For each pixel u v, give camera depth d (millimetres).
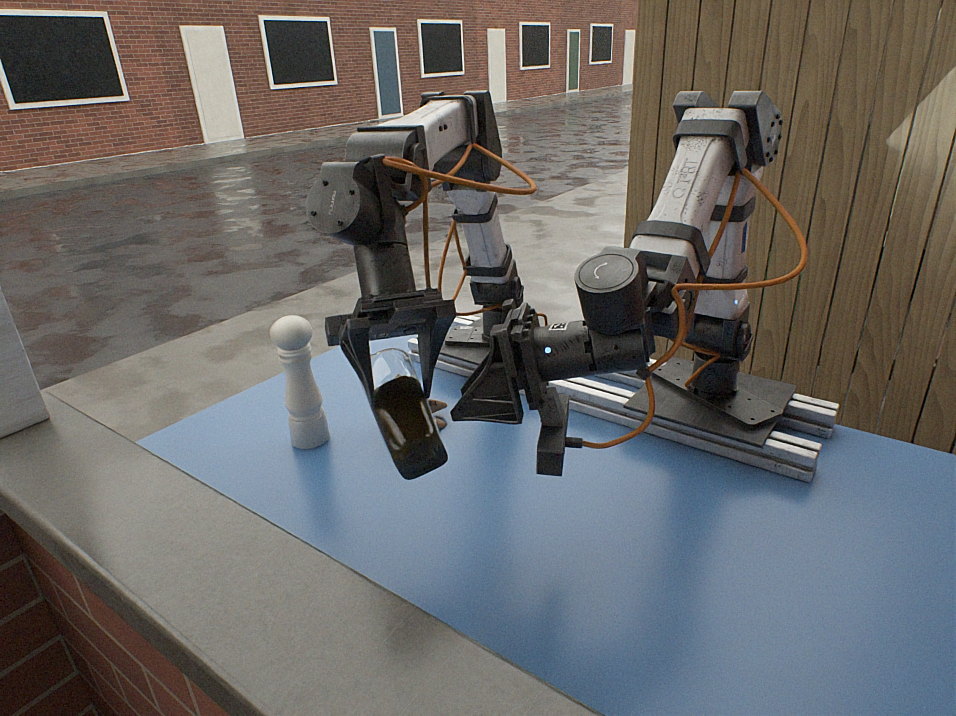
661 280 616
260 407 1069
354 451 935
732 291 820
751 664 585
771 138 720
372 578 703
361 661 481
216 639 505
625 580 685
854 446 892
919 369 1997
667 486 829
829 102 1877
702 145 664
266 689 463
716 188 675
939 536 725
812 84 1885
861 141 1866
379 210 606
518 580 691
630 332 595
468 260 1060
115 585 566
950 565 684
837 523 751
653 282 599
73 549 612
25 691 878
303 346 893
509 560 719
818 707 545
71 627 836
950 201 1794
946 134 1745
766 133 700
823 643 603
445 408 1039
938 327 1925
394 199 676
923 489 801
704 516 773
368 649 491
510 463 891
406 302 608
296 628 512
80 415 849
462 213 947
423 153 661
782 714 541
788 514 769
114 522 643
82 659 877
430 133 695
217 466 915
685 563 704
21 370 804
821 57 1848
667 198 661
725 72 2011
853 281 2015
